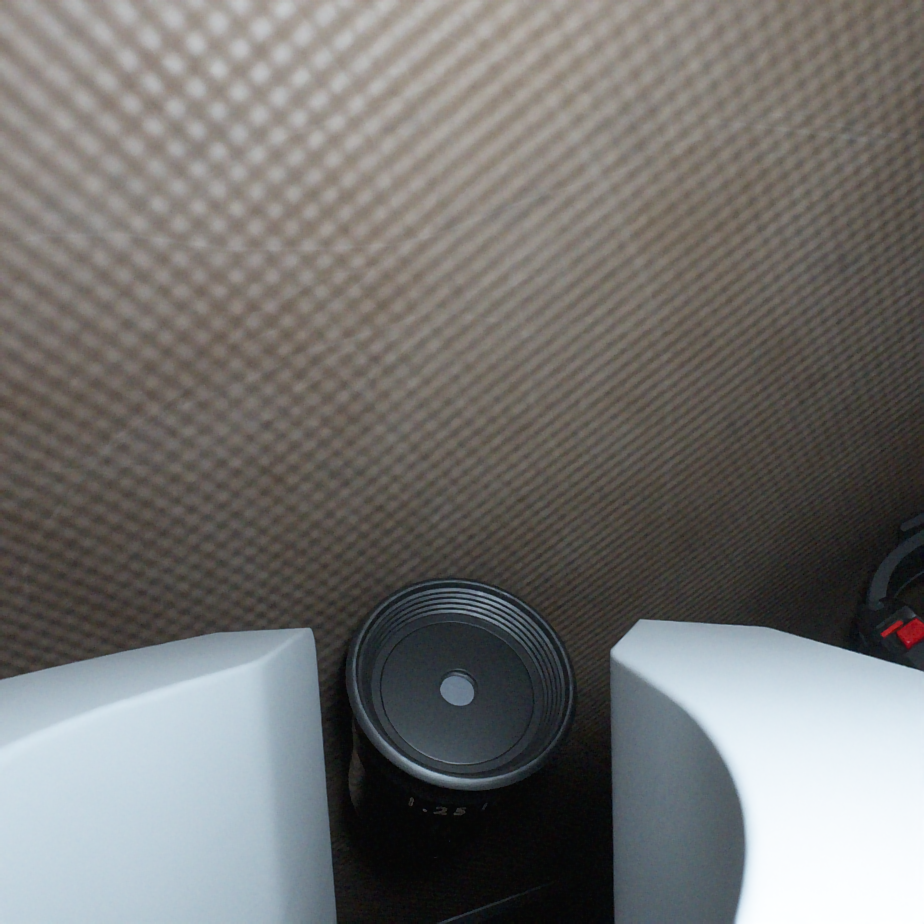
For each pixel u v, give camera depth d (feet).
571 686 0.397
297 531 0.369
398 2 0.234
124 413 0.292
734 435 0.456
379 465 0.361
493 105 0.267
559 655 0.414
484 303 0.323
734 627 0.252
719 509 0.505
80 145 0.227
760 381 0.431
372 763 0.389
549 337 0.349
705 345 0.393
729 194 0.334
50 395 0.275
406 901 0.787
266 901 0.202
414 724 0.385
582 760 0.708
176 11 0.214
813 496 0.543
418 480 0.378
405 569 0.420
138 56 0.217
